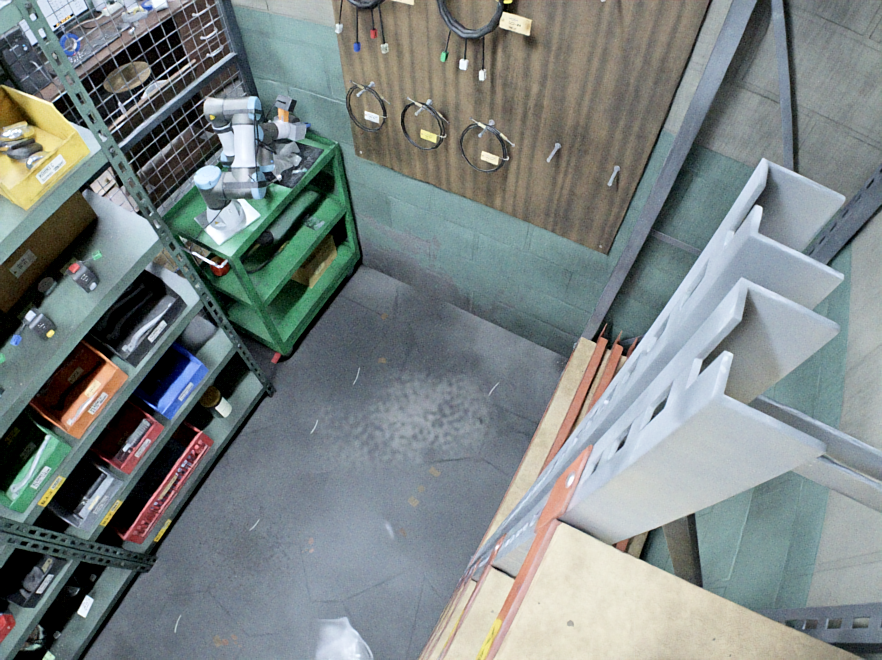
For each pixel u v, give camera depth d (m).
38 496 1.213
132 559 1.714
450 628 1.027
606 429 0.353
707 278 0.216
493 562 0.690
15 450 1.262
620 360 1.850
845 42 0.826
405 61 1.442
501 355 2.352
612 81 1.177
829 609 0.541
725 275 0.193
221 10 1.572
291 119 1.729
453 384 2.280
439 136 1.625
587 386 1.745
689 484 0.192
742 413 0.138
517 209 1.716
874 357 0.788
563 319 2.117
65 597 1.631
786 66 0.871
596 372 1.826
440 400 2.241
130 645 1.697
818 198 0.190
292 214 2.163
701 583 0.535
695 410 0.152
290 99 1.663
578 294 1.938
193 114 1.842
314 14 1.471
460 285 2.315
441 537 1.945
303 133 1.771
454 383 2.282
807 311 0.156
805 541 0.759
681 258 1.530
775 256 0.173
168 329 1.485
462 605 1.052
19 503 1.163
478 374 2.304
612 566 0.290
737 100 1.058
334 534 1.949
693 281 0.247
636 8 1.002
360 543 1.932
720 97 1.076
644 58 1.086
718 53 0.889
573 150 1.407
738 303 0.157
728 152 1.173
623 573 0.287
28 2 0.718
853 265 0.998
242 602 1.806
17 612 1.316
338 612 1.797
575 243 1.729
